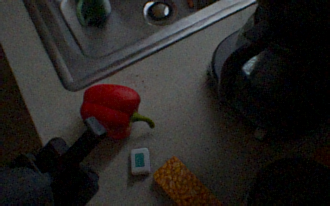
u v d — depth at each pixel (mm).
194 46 592
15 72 580
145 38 599
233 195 485
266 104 492
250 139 519
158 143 520
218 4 625
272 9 291
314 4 306
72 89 560
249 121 491
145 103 549
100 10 813
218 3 626
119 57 584
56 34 608
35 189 257
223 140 519
